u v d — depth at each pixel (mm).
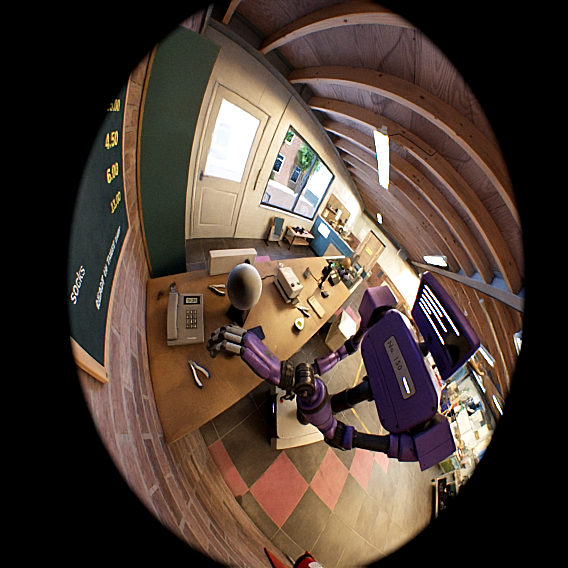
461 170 465
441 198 994
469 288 1241
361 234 7497
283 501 586
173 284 498
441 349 288
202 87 224
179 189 425
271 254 3110
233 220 2411
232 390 454
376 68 458
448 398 1378
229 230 2484
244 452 782
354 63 545
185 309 475
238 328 448
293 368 416
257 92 1138
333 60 632
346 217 6061
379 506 593
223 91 886
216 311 628
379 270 7014
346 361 2276
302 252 4193
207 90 755
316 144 2424
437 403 237
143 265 389
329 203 4324
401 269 6171
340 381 1908
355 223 7630
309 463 937
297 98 1449
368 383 634
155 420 184
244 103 1163
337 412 765
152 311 389
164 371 315
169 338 366
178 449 235
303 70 929
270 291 964
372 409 1792
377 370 553
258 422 1035
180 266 655
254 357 354
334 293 1523
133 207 247
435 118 339
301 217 3882
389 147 1347
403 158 1261
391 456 288
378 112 939
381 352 564
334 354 1084
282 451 938
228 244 2448
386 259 6747
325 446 1130
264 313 814
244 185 2104
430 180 1040
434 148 640
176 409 273
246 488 565
